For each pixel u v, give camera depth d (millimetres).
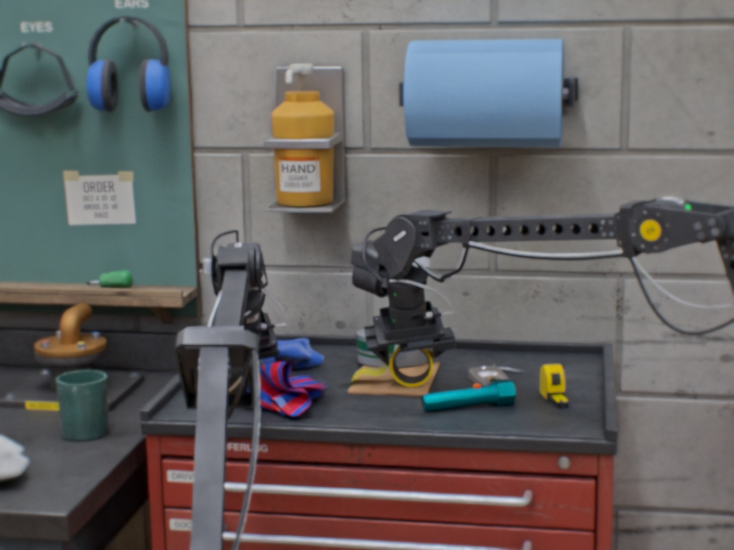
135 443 2053
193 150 2375
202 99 2359
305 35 2300
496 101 2067
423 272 1983
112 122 2377
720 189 2231
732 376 2298
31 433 2108
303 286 2403
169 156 2372
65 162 2410
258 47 2320
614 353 2328
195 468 1430
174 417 1971
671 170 2238
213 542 1377
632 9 2192
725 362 2294
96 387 2056
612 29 2205
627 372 2330
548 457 1877
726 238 1679
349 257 2375
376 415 1963
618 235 1748
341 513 1948
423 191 2324
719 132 2210
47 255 2457
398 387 2084
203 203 2402
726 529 2359
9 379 2407
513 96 2061
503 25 2239
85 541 2080
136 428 2123
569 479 1876
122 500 2244
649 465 2359
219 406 1478
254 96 2341
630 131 2236
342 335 2363
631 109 2228
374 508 1936
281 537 1934
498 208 2306
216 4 2317
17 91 2397
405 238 1935
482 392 1985
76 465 1962
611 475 1866
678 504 2365
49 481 1899
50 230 2445
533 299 2331
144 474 2354
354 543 1912
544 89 2051
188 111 2347
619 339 2322
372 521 1942
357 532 1950
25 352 2488
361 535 1950
